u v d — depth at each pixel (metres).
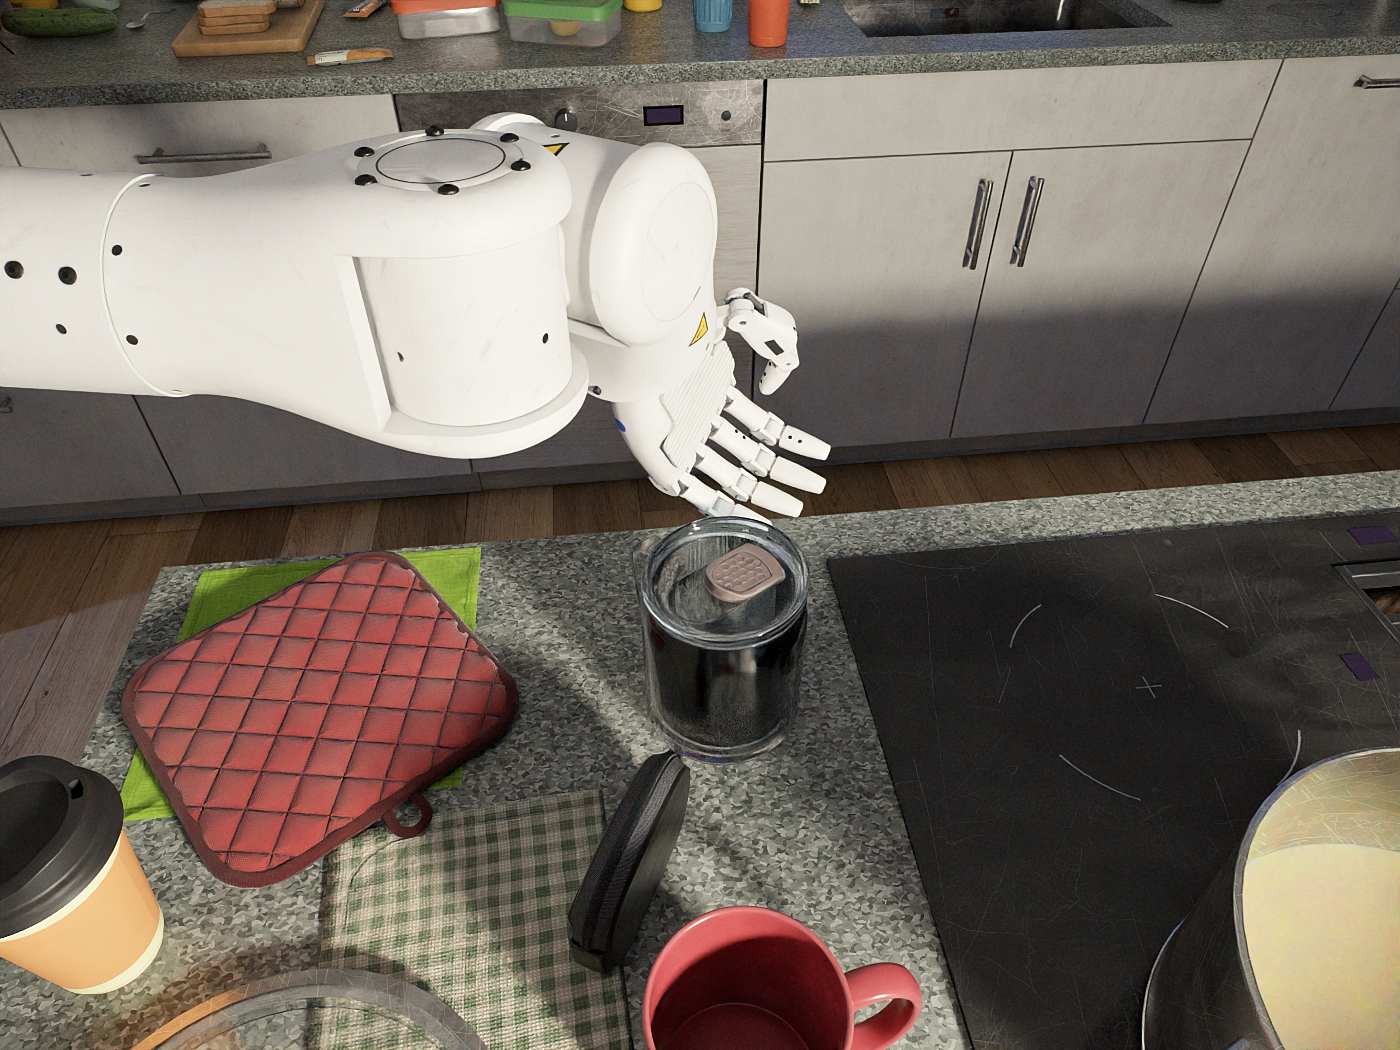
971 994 0.457
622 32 1.614
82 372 0.336
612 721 0.578
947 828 0.521
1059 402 2.088
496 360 0.329
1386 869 0.453
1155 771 0.547
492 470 2.035
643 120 1.578
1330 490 0.736
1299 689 0.590
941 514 0.716
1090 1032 0.444
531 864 0.508
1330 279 1.950
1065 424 2.133
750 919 0.396
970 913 0.486
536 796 0.540
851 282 1.828
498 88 1.490
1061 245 1.826
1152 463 2.220
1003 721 0.573
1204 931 0.390
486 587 0.661
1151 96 1.649
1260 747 0.559
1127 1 1.770
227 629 0.603
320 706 0.566
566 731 0.573
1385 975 0.417
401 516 2.087
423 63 1.495
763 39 1.543
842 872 0.507
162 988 0.463
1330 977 0.416
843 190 1.700
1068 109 1.648
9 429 1.833
